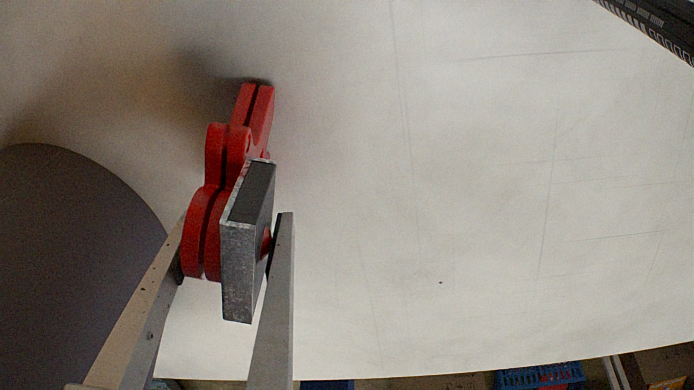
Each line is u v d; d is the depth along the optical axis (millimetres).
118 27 198
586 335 314
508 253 268
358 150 232
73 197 216
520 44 193
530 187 239
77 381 163
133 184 255
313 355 344
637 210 242
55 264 183
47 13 194
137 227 245
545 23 186
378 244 270
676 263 266
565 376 1894
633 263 268
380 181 243
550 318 303
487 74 203
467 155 230
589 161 226
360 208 255
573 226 253
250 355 350
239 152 162
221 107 222
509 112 213
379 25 193
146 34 200
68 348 166
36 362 149
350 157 235
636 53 189
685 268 268
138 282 229
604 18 181
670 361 1789
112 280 209
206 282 301
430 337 321
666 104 202
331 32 197
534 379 2008
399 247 270
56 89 219
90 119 230
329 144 231
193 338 343
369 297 299
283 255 158
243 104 200
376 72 207
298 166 240
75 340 172
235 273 150
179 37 201
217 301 312
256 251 150
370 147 231
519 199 244
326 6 190
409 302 299
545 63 197
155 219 265
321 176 243
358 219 259
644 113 206
